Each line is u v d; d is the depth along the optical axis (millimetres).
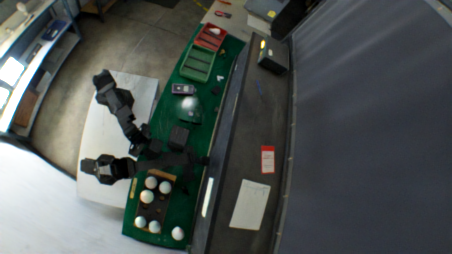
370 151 348
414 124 235
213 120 973
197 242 546
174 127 839
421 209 139
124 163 540
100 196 643
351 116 443
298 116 726
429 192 137
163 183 647
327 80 607
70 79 1106
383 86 353
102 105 814
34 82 718
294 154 658
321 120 578
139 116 920
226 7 1393
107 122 805
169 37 1844
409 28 249
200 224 595
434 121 175
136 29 1658
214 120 976
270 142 711
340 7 603
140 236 568
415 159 203
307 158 582
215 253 448
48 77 850
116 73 913
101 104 805
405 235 144
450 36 118
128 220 574
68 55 1121
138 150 522
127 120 453
